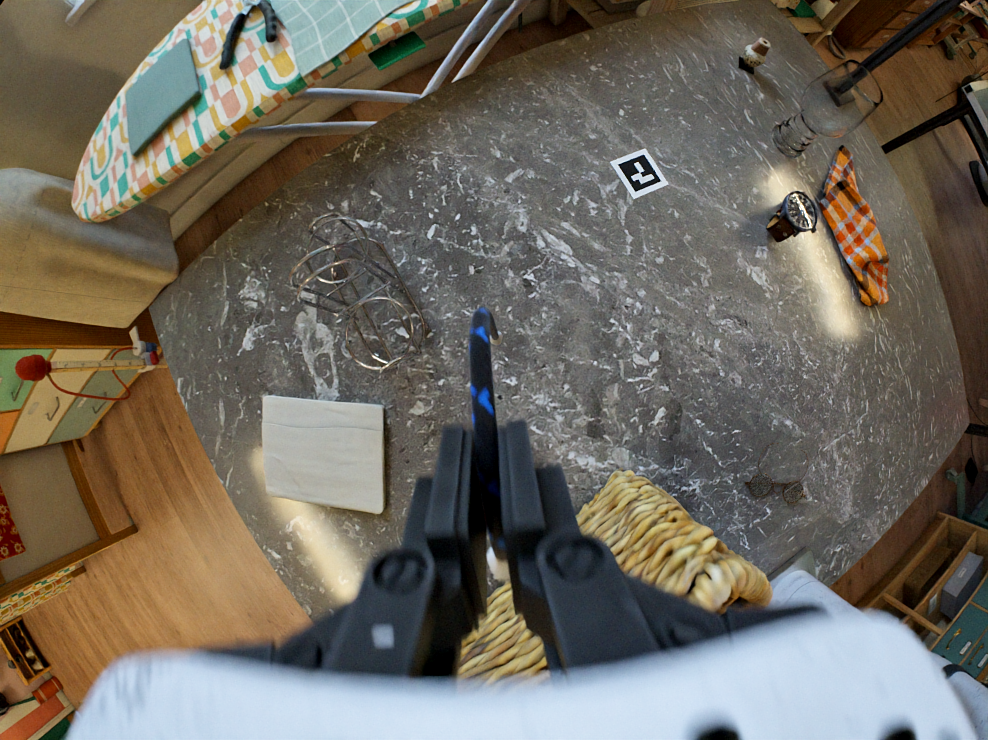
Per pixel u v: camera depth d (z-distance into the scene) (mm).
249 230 448
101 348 874
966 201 1086
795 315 431
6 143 336
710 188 426
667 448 447
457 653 65
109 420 1311
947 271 1134
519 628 343
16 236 347
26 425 774
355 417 444
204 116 335
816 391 436
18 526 714
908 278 417
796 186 420
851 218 392
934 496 1203
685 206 429
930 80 1027
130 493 1328
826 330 430
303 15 322
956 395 422
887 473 437
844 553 447
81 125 525
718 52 410
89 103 493
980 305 1125
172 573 1343
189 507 1314
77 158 598
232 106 334
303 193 443
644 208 432
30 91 299
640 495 367
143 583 1360
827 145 411
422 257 444
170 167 342
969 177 1067
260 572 1316
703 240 431
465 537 66
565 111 427
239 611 1336
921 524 1214
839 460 440
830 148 411
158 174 342
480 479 95
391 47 383
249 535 1308
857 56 1076
